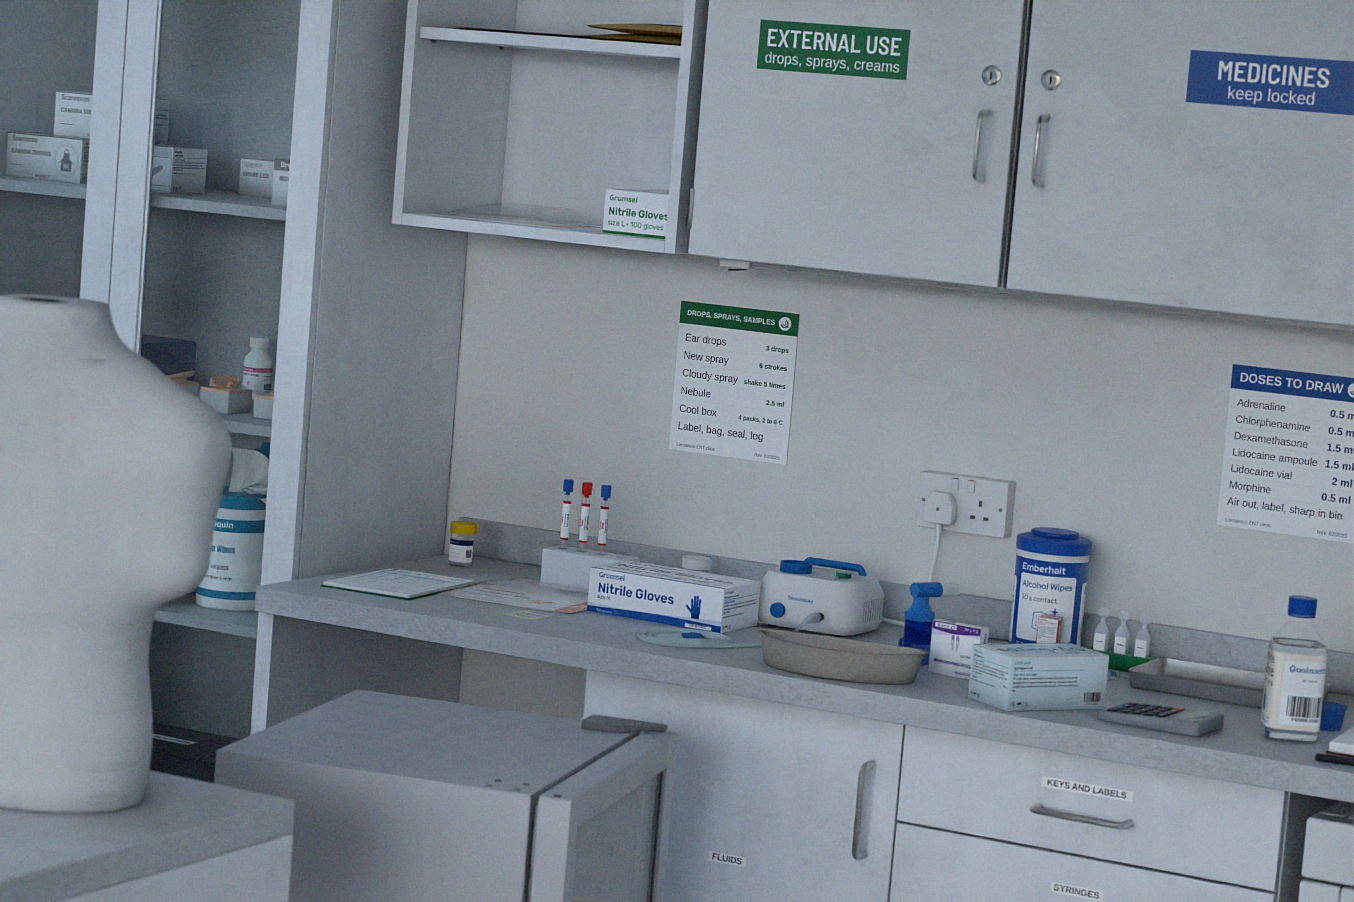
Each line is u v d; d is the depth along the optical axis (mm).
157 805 3423
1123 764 4312
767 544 5174
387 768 3909
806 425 5131
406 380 5275
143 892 3273
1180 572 4862
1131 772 4308
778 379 5145
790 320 5129
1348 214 4386
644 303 5250
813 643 4602
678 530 5246
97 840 3250
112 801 3366
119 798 3372
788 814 4544
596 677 4672
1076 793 4345
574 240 4935
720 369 5191
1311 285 4415
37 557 3296
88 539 3296
